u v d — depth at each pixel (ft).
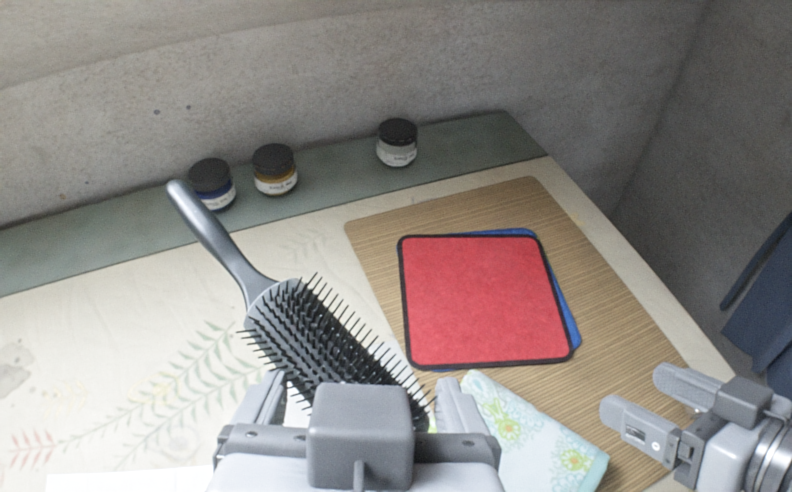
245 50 2.173
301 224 2.280
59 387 1.611
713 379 1.205
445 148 2.770
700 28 3.330
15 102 1.795
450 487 0.460
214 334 1.852
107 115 2.077
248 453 0.503
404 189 2.499
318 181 2.508
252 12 1.955
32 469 1.381
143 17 1.680
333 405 0.486
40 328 1.768
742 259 3.557
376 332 1.923
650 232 4.513
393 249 2.197
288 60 2.310
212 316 1.906
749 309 3.412
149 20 1.719
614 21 2.972
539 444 1.485
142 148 2.292
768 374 3.343
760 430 0.919
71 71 1.842
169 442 1.540
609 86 3.444
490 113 3.163
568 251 2.266
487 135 2.891
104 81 1.954
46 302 1.857
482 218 2.370
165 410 1.618
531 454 1.467
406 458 0.442
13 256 2.017
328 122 2.694
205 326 1.872
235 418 0.627
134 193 2.362
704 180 3.750
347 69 2.492
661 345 1.937
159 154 2.364
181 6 1.708
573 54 3.058
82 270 2.008
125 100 2.070
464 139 2.843
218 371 1.747
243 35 2.113
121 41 1.790
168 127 2.280
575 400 1.754
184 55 2.053
